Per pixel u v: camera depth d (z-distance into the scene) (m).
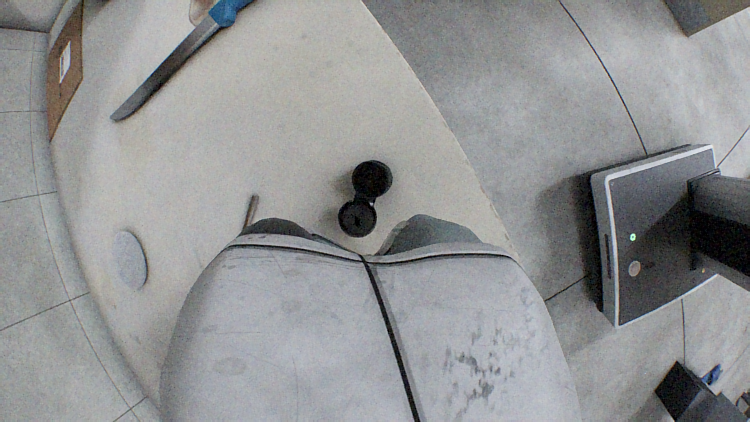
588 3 0.851
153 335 0.357
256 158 0.283
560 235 1.018
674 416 0.712
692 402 0.652
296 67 0.263
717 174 0.596
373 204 0.248
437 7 0.991
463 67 1.010
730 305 0.804
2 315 0.190
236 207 0.294
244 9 0.266
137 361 0.382
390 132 0.256
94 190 0.350
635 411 1.004
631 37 0.827
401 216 0.263
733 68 0.635
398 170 0.259
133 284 0.334
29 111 0.334
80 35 0.331
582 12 0.867
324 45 0.256
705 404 0.625
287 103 0.270
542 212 1.023
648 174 0.697
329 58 0.257
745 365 0.732
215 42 0.277
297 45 0.260
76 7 0.333
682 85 0.790
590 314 1.023
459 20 0.984
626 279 0.752
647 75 0.839
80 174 0.357
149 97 0.304
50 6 0.323
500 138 1.021
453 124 1.047
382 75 0.250
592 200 0.878
